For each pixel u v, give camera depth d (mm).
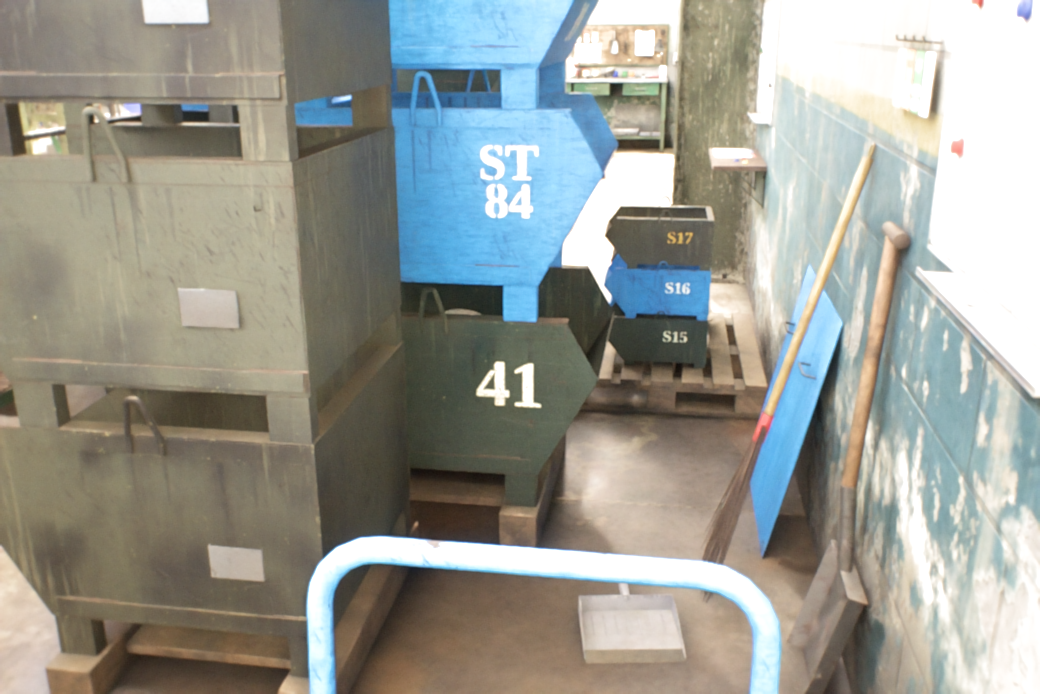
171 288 1871
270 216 1793
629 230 3747
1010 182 1289
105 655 2204
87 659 2181
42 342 1953
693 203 5726
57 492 2064
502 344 2654
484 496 2927
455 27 2408
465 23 2401
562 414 2691
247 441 1948
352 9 2044
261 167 1763
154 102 1756
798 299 3185
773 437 3030
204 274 1850
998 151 1342
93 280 1891
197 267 1848
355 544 1032
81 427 2019
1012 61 1301
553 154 2470
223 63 1714
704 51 5450
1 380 3338
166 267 1858
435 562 1015
